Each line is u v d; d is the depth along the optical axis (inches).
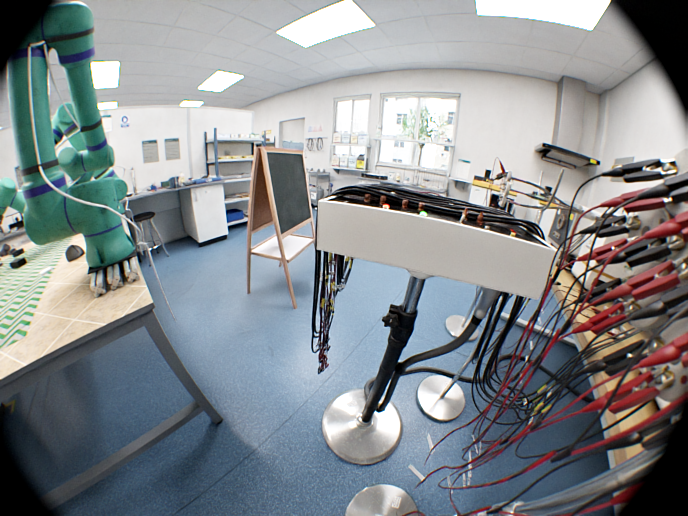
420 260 15.03
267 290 70.29
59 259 20.98
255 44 80.54
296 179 60.85
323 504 19.40
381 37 73.77
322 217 16.67
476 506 16.03
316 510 18.47
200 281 71.20
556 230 34.07
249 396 35.86
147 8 29.96
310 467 24.87
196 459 22.23
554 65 45.39
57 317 11.05
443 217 15.36
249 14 53.48
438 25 54.33
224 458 23.80
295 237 74.79
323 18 60.62
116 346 37.70
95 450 15.29
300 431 30.71
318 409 35.13
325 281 24.75
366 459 25.62
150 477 16.48
